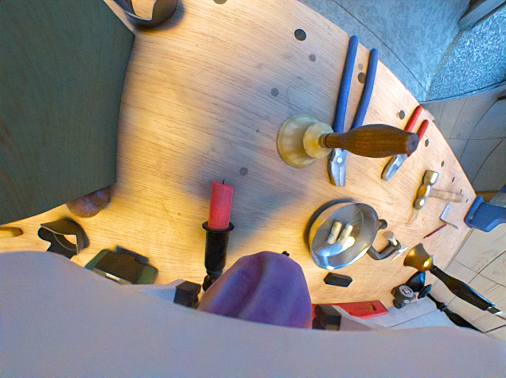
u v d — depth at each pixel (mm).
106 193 182
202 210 227
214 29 145
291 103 195
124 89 150
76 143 108
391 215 313
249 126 197
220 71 166
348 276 360
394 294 448
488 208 386
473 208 407
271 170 224
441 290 718
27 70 67
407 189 295
